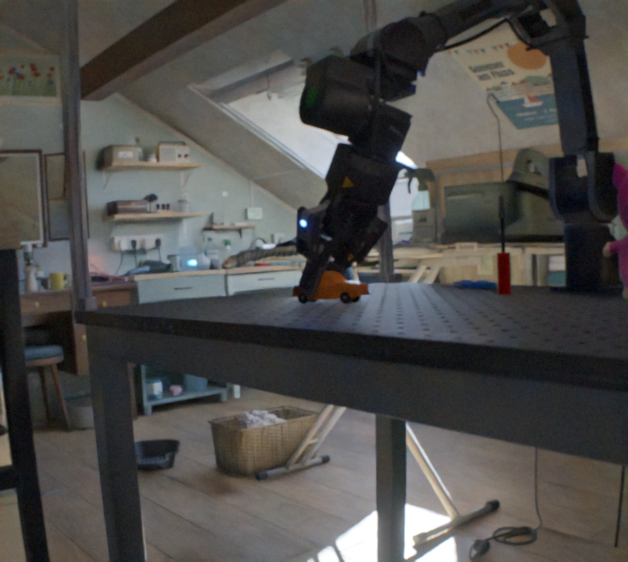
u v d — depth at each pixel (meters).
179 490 2.654
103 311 0.889
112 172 4.111
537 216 1.715
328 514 2.313
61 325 3.753
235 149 4.298
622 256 0.680
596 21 2.050
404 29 0.670
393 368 0.479
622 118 2.487
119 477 0.957
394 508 1.274
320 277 0.780
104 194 4.099
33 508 0.619
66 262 4.014
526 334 0.434
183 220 4.416
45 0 3.238
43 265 3.937
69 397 3.954
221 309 0.791
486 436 0.418
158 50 3.106
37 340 3.965
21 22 3.537
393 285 1.155
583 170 2.930
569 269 0.849
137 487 0.974
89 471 2.956
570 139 0.815
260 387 0.617
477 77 2.675
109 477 0.952
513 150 3.064
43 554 0.628
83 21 3.348
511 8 0.737
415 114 3.153
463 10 0.707
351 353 0.498
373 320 0.572
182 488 2.676
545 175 1.850
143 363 0.809
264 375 0.610
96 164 4.047
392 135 0.693
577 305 0.637
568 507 2.171
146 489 2.683
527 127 2.862
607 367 0.331
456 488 2.467
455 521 2.099
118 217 3.955
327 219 0.739
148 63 3.290
